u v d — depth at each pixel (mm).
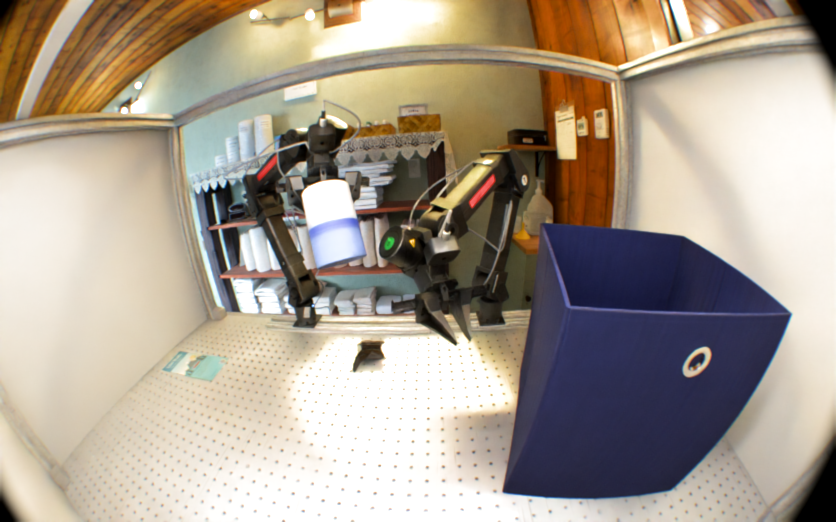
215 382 506
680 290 311
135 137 455
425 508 270
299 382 533
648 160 464
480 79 1360
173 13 792
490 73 1340
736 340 104
